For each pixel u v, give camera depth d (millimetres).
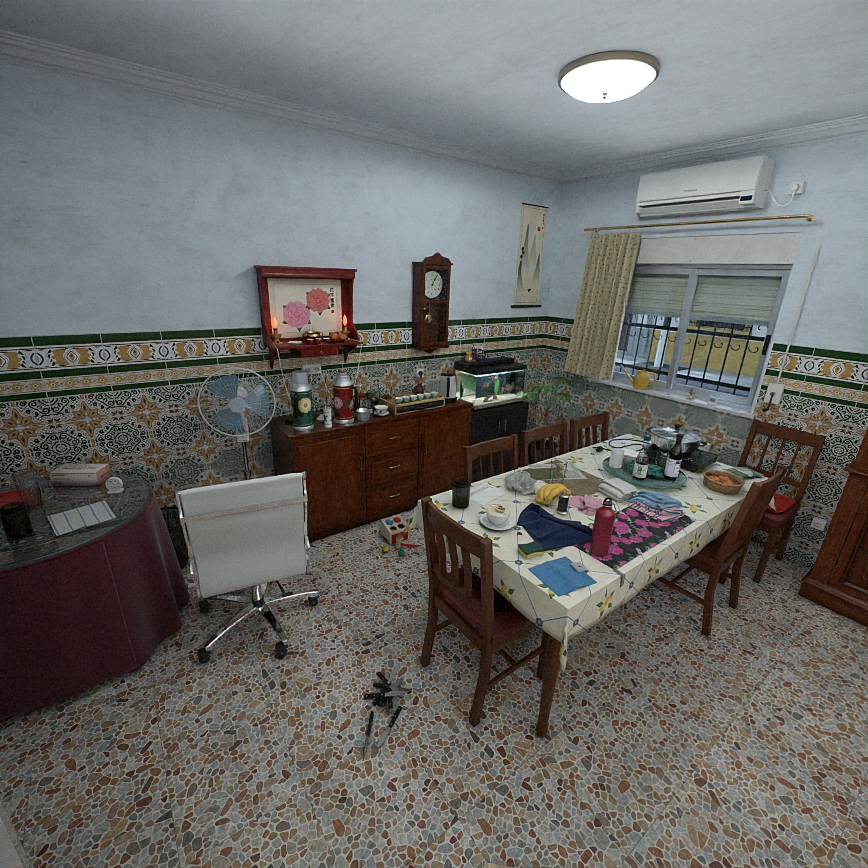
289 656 2205
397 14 1625
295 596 2462
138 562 2042
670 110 2444
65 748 1753
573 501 2225
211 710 1923
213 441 2903
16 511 1790
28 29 1822
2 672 1747
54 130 2076
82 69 2058
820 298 2758
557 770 1736
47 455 2409
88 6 1643
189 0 1584
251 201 2638
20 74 1965
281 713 1921
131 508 2086
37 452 2380
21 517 1809
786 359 2943
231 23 1724
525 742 1836
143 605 2086
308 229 2875
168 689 2011
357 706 1963
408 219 3270
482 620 1743
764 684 2142
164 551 2280
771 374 3024
